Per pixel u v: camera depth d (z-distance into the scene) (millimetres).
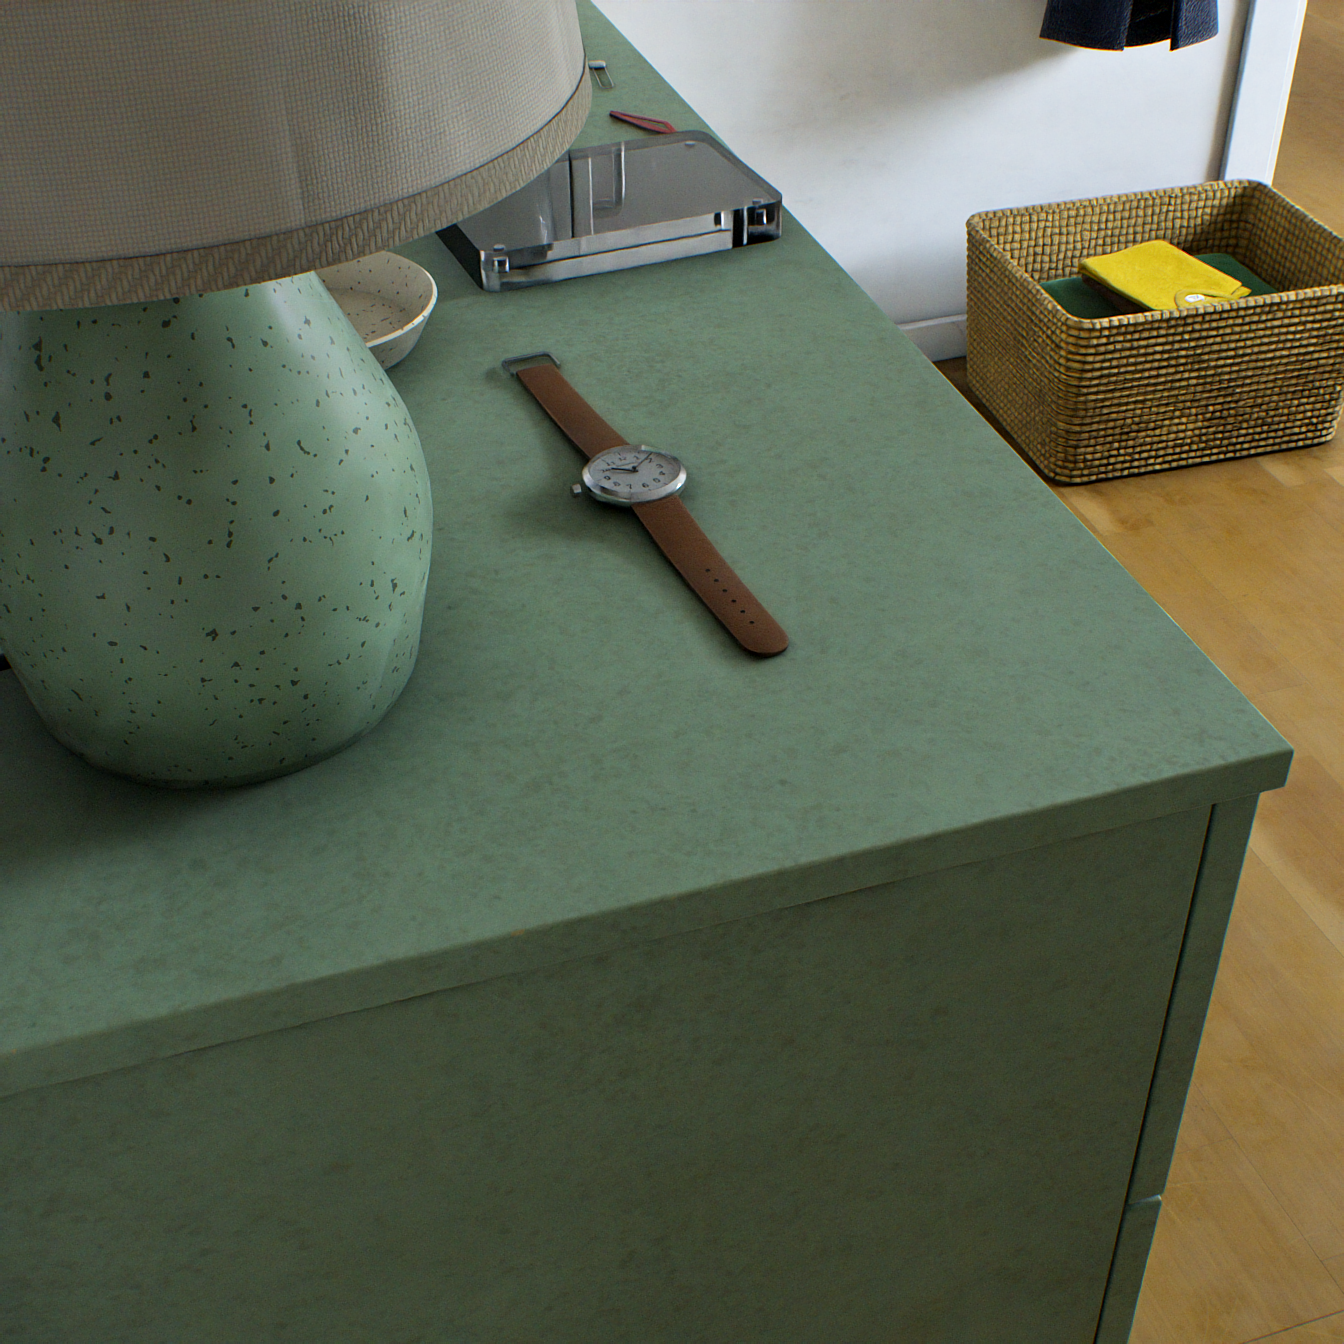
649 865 534
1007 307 2260
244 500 505
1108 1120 672
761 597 643
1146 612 635
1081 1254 720
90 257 391
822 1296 678
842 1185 642
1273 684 1933
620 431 735
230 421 501
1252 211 2437
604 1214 608
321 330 524
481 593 645
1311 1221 1400
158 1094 512
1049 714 590
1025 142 2376
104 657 518
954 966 593
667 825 548
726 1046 579
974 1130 649
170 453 497
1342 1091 1500
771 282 844
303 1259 572
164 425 495
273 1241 563
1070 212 2375
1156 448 2247
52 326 494
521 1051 550
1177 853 596
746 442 728
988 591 645
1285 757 577
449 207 427
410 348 782
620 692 600
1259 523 2183
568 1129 577
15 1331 549
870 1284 684
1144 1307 1341
